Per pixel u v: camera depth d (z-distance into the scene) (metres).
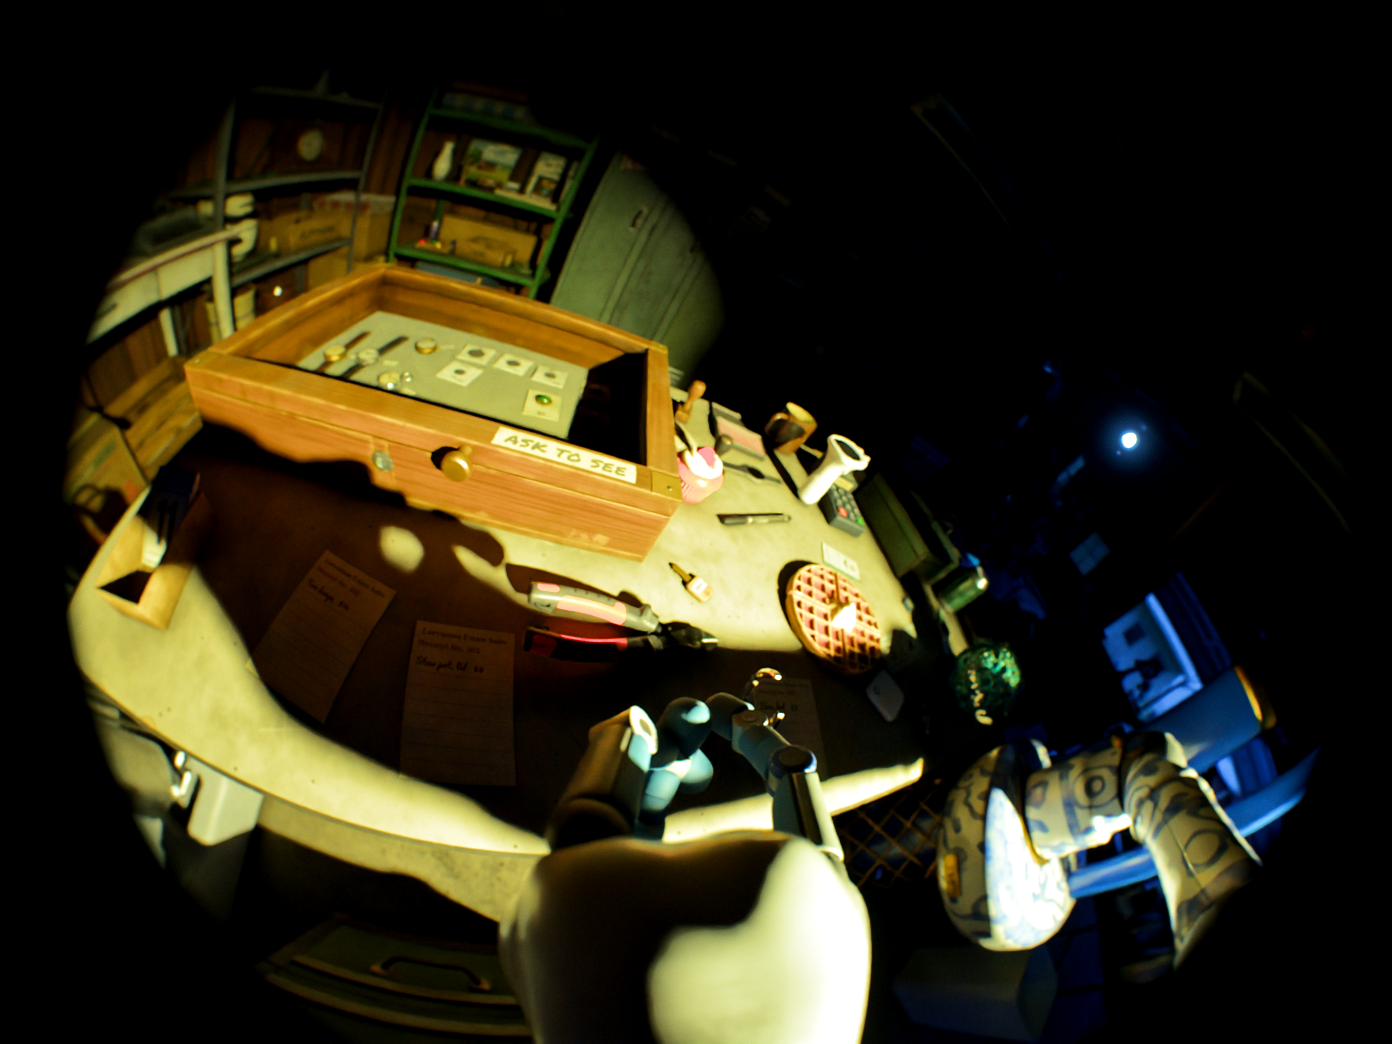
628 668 0.301
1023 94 0.546
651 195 1.207
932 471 2.539
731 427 0.704
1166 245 0.472
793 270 1.731
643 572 0.382
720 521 0.508
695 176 1.158
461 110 0.688
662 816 0.112
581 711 0.253
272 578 0.155
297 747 0.109
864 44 0.742
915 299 1.840
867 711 0.400
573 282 1.469
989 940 0.154
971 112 0.875
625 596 0.350
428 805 0.145
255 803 0.209
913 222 1.471
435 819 0.142
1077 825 0.190
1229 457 0.837
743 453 0.685
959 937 0.615
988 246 1.297
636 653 0.295
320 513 0.212
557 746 0.224
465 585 0.267
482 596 0.270
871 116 0.856
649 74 0.957
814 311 2.222
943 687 0.517
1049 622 1.140
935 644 0.594
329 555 0.200
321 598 0.178
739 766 0.282
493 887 0.447
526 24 0.485
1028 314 1.592
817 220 1.729
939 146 0.927
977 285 1.906
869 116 0.858
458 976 0.190
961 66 0.602
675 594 0.384
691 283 1.570
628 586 0.360
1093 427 3.101
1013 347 2.267
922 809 0.560
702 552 0.449
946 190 1.095
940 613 0.676
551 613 0.297
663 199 1.230
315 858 0.247
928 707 0.462
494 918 0.392
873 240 1.612
